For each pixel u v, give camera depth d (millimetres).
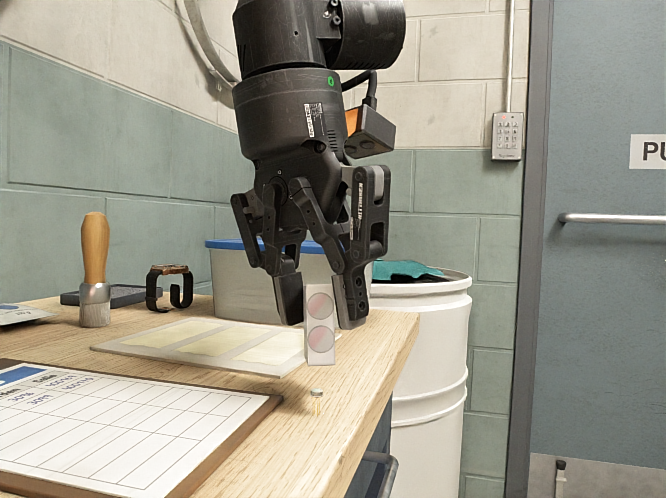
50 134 757
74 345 476
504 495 1502
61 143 779
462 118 1487
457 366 1050
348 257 315
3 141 681
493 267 1480
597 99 1433
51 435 268
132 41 931
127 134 932
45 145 749
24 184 719
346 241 334
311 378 405
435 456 1007
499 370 1487
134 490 218
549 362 1499
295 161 328
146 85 980
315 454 271
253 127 311
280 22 306
